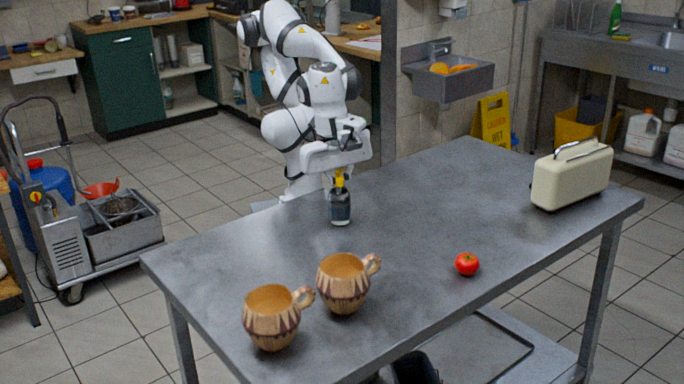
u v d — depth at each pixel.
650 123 3.668
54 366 2.476
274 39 1.681
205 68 5.071
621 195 1.764
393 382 2.006
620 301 2.738
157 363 2.471
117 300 2.875
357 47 3.531
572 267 2.997
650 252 3.095
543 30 3.878
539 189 1.659
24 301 2.875
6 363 2.502
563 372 2.022
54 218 2.685
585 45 3.681
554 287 2.851
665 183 3.806
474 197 1.785
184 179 4.111
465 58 3.377
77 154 4.595
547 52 3.909
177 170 4.253
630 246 3.153
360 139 1.444
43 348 2.580
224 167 4.273
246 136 4.822
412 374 1.958
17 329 2.702
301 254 1.531
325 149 1.535
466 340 2.178
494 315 2.306
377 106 4.566
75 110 4.920
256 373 1.151
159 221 2.968
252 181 4.048
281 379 1.134
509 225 1.628
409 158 2.066
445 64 3.233
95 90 4.628
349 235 1.609
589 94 4.456
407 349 1.239
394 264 1.475
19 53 4.407
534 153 4.295
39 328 2.703
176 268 1.492
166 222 3.564
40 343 2.610
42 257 2.936
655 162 3.626
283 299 1.241
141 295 2.906
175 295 1.389
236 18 4.578
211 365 2.449
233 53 5.150
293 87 1.829
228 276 1.452
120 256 2.903
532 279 2.915
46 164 4.436
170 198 3.852
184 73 4.969
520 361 2.075
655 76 3.397
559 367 2.043
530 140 4.257
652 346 2.463
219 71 5.135
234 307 1.340
